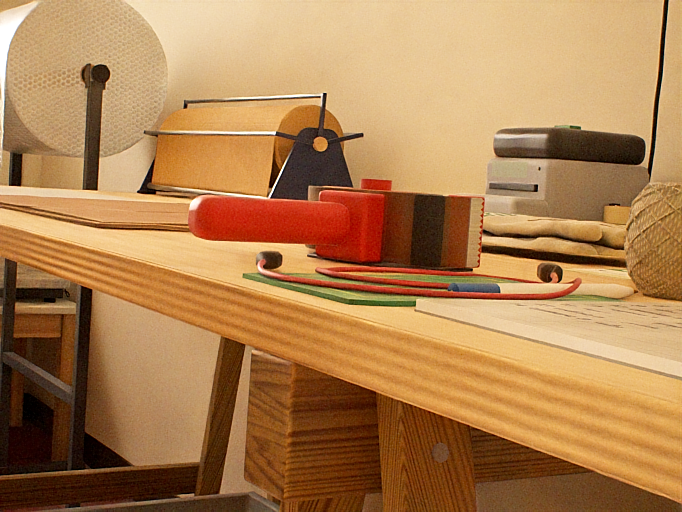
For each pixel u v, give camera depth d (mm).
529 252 1140
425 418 591
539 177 1324
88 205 1337
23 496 2111
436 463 591
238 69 2445
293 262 815
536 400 419
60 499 2148
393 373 499
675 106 1405
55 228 1016
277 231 807
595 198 1338
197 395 2586
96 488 2176
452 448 597
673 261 704
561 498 1561
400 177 1911
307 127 1856
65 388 2523
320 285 620
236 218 794
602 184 1341
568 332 469
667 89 1416
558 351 457
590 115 1530
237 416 2411
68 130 2434
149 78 2626
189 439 2617
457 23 1786
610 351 438
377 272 778
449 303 550
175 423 2688
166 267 720
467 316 523
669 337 476
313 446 589
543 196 1317
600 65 1516
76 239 898
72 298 3351
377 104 1976
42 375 2654
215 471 2266
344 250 833
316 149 1860
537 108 1621
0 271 3278
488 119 1715
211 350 2528
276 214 805
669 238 705
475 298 609
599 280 839
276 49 2299
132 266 767
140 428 2874
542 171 1319
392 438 589
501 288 646
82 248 855
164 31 2801
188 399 2628
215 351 2510
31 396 3641
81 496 2166
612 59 1498
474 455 643
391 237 820
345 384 595
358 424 602
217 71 2535
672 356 419
